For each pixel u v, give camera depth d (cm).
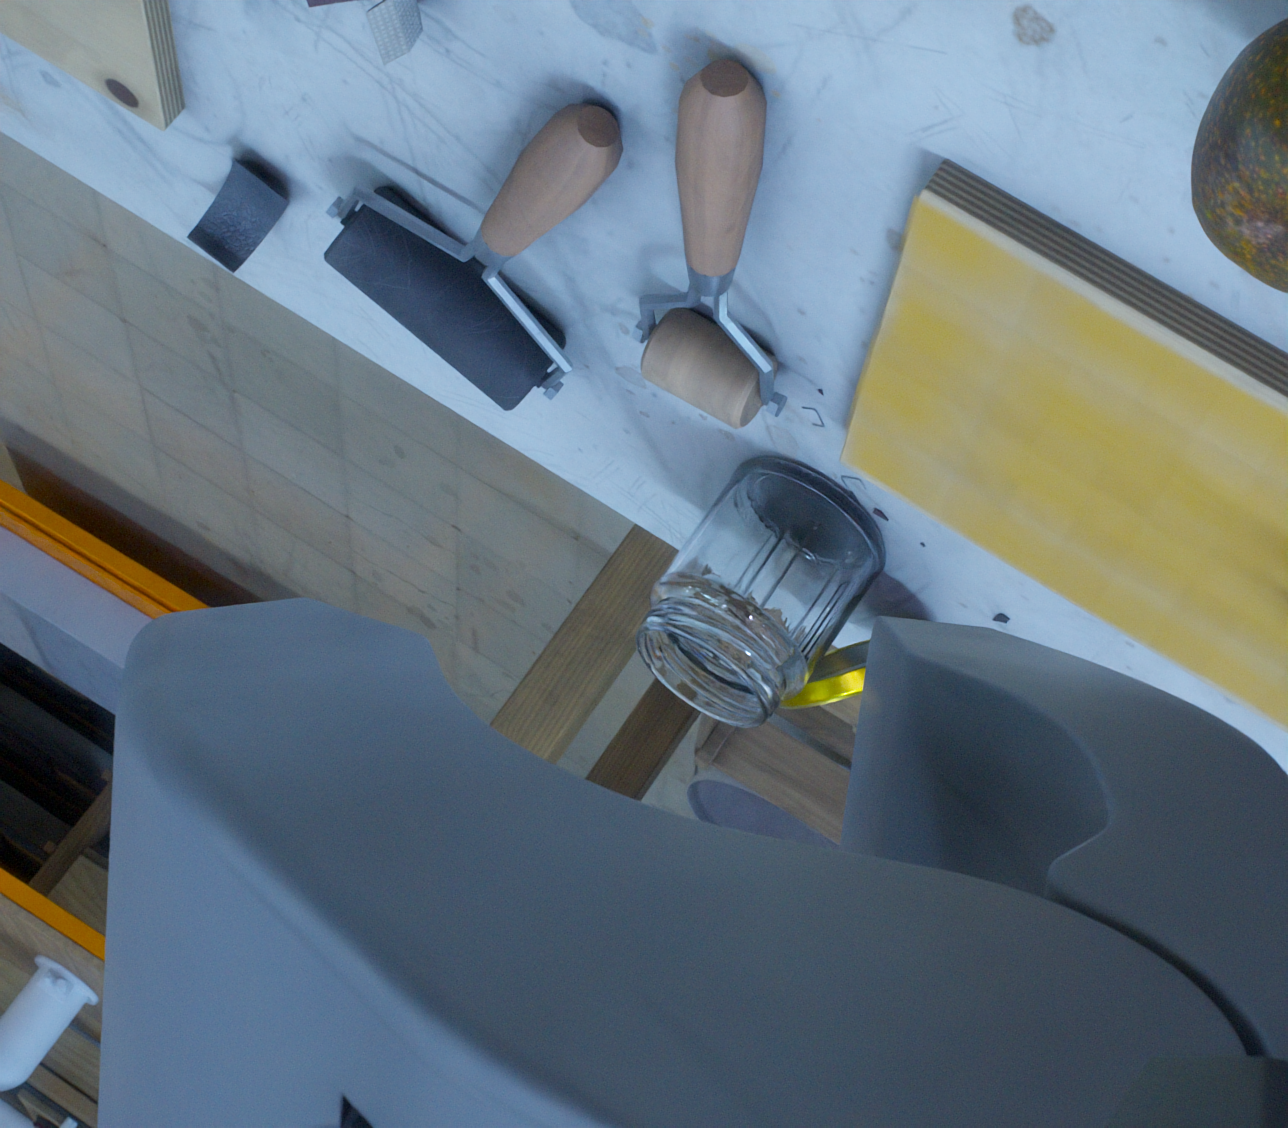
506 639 387.2
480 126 95.5
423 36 92.8
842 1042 14.6
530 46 89.2
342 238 101.5
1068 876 17.0
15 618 443.4
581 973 15.0
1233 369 77.9
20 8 106.6
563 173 89.0
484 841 16.6
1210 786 18.8
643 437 108.3
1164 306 78.6
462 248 99.1
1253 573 86.2
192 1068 17.4
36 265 376.7
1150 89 72.3
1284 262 61.3
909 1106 14.0
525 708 257.4
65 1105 443.1
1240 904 16.9
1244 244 61.6
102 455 428.7
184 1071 17.6
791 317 93.5
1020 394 85.7
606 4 84.5
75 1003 414.7
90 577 434.4
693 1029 14.6
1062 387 83.9
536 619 373.5
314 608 22.6
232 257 112.0
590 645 260.9
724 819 329.0
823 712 299.1
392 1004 14.8
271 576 427.8
